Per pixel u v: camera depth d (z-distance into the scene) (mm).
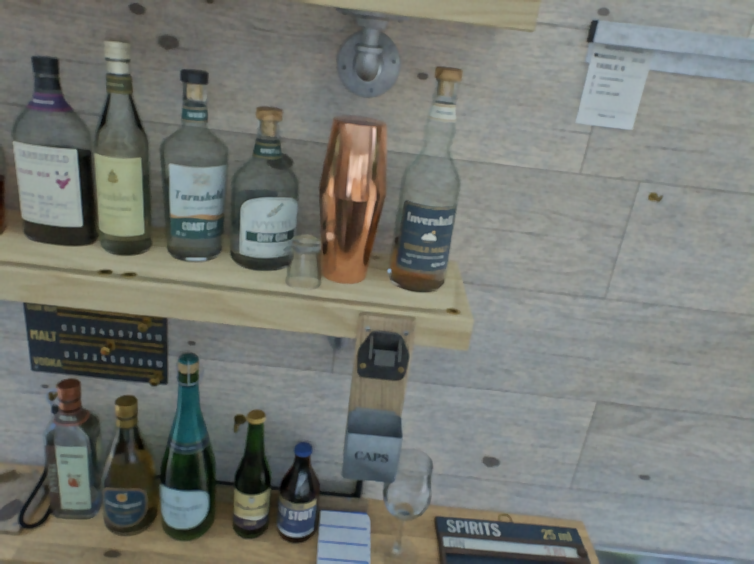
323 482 1133
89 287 760
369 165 754
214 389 1055
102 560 959
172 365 1037
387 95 856
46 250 812
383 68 835
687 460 1098
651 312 983
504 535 1088
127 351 1017
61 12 821
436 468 1116
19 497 1040
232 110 868
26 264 767
